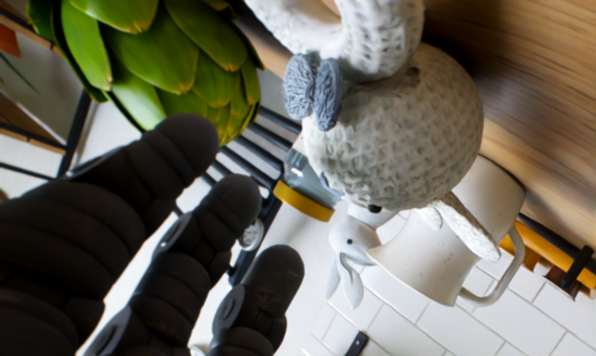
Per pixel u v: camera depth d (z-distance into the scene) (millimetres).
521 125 138
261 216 693
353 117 91
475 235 158
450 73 96
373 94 88
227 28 160
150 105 149
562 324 619
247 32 204
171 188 69
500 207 231
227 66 157
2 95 1182
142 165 62
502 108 132
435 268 240
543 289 627
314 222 760
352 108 91
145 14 133
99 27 135
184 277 80
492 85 116
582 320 610
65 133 1130
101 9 130
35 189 51
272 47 213
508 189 230
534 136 141
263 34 187
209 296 862
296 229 774
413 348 692
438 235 235
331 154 100
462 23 83
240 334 95
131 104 150
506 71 99
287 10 78
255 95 189
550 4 58
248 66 176
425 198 119
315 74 88
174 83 146
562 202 214
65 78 1117
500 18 72
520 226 404
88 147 1089
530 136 144
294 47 88
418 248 238
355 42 67
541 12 62
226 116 178
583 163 136
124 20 131
